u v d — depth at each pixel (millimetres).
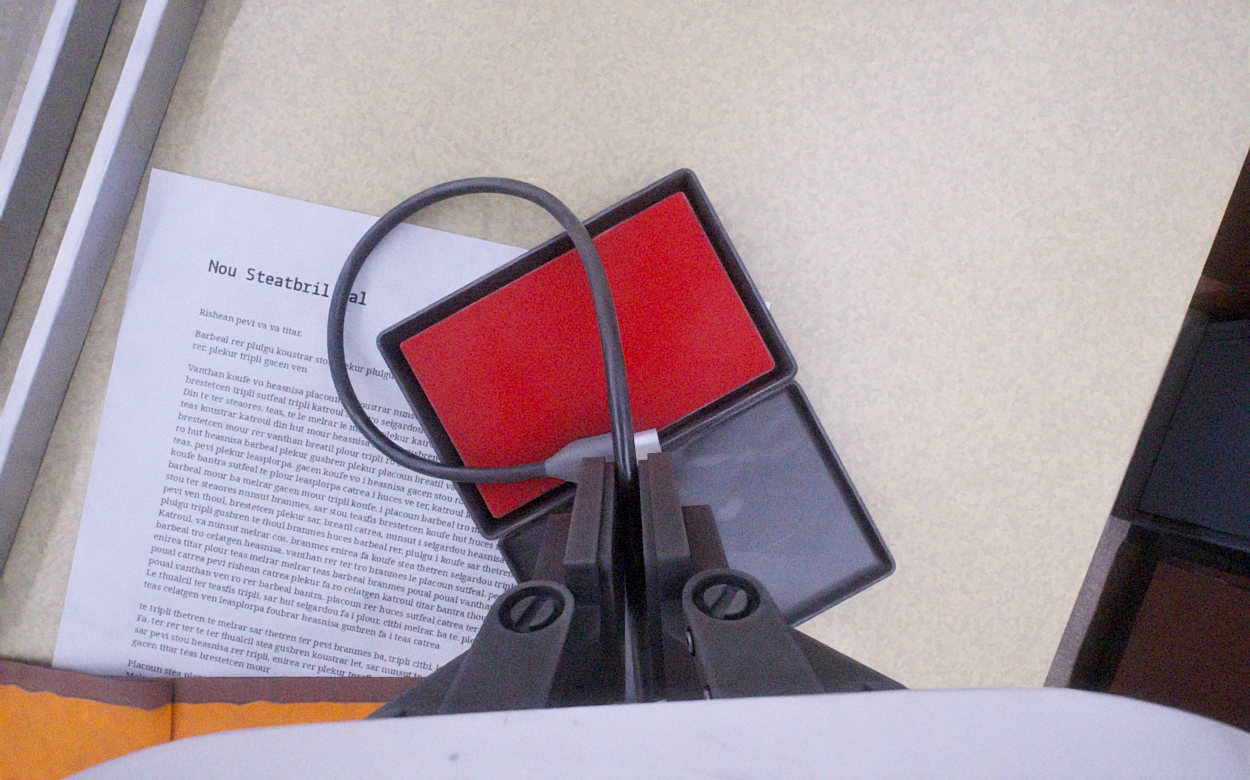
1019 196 175
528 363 159
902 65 174
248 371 173
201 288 173
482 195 174
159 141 173
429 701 66
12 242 166
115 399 173
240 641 175
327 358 173
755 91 174
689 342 160
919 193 174
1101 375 176
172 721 174
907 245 175
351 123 173
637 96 173
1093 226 175
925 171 174
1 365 174
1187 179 175
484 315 159
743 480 171
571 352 159
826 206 174
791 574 172
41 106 161
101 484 174
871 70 174
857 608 177
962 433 176
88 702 170
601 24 173
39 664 175
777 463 171
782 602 172
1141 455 1115
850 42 173
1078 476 176
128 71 160
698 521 100
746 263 174
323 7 172
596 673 76
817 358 175
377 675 175
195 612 174
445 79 173
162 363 173
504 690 60
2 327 172
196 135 173
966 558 176
